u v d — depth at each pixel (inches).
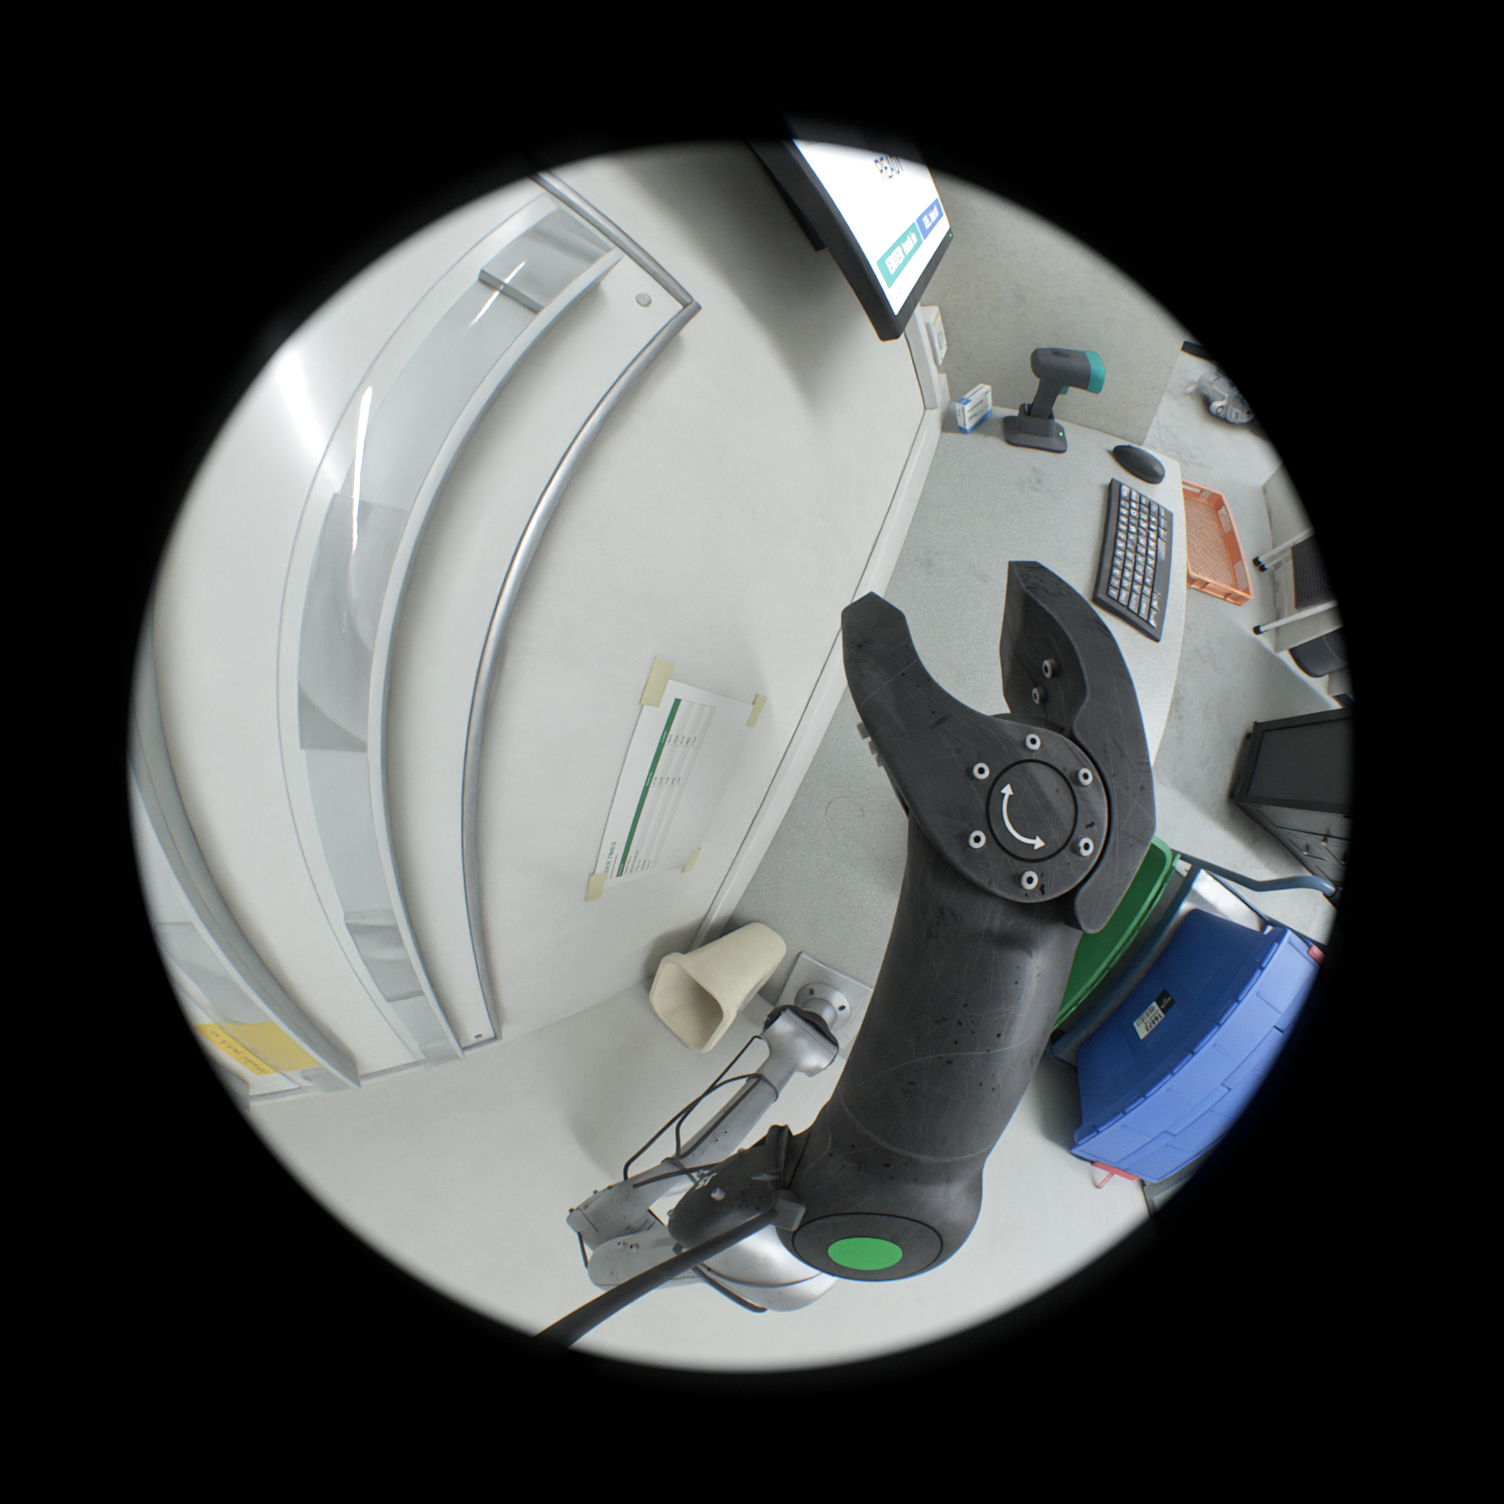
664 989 16.12
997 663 13.42
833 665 16.19
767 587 10.59
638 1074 11.77
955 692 14.85
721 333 3.79
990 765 2.46
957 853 2.39
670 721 10.05
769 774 17.57
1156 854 12.59
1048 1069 13.85
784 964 19.80
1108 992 12.51
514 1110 6.72
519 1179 3.74
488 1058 8.40
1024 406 7.90
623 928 13.64
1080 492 8.56
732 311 3.36
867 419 9.14
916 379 9.48
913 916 2.97
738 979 14.68
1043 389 5.60
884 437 10.63
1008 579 3.49
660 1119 9.55
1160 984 7.74
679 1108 10.53
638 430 4.69
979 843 2.25
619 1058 12.28
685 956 14.69
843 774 18.45
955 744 2.72
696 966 14.19
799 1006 17.53
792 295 3.46
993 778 2.41
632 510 5.88
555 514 4.72
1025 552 11.74
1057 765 2.06
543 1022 11.72
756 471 7.51
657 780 10.83
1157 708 7.58
